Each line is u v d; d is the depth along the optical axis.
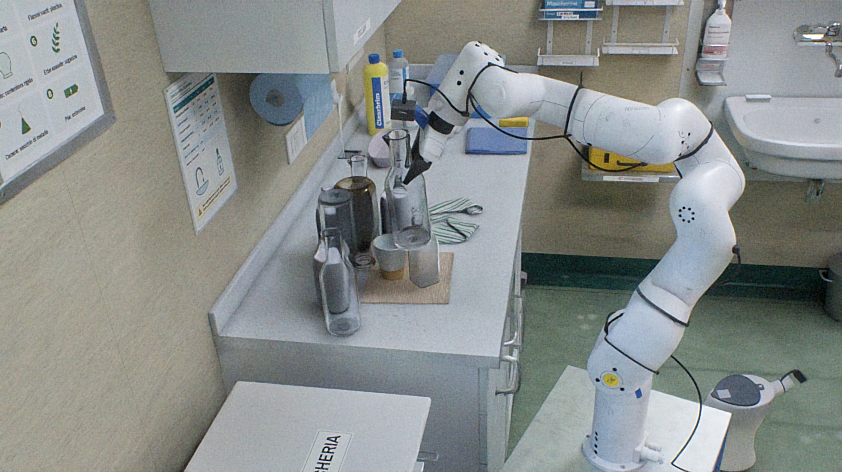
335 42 1.327
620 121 1.163
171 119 1.441
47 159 1.090
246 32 1.344
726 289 3.310
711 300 3.246
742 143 2.633
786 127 2.820
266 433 1.456
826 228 3.138
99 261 1.246
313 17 1.309
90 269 1.223
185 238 1.526
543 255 3.437
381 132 2.530
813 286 3.282
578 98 1.261
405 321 1.681
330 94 1.889
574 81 3.007
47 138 1.096
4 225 1.029
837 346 2.950
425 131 1.357
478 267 1.858
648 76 2.947
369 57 2.490
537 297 3.322
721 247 1.135
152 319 1.419
